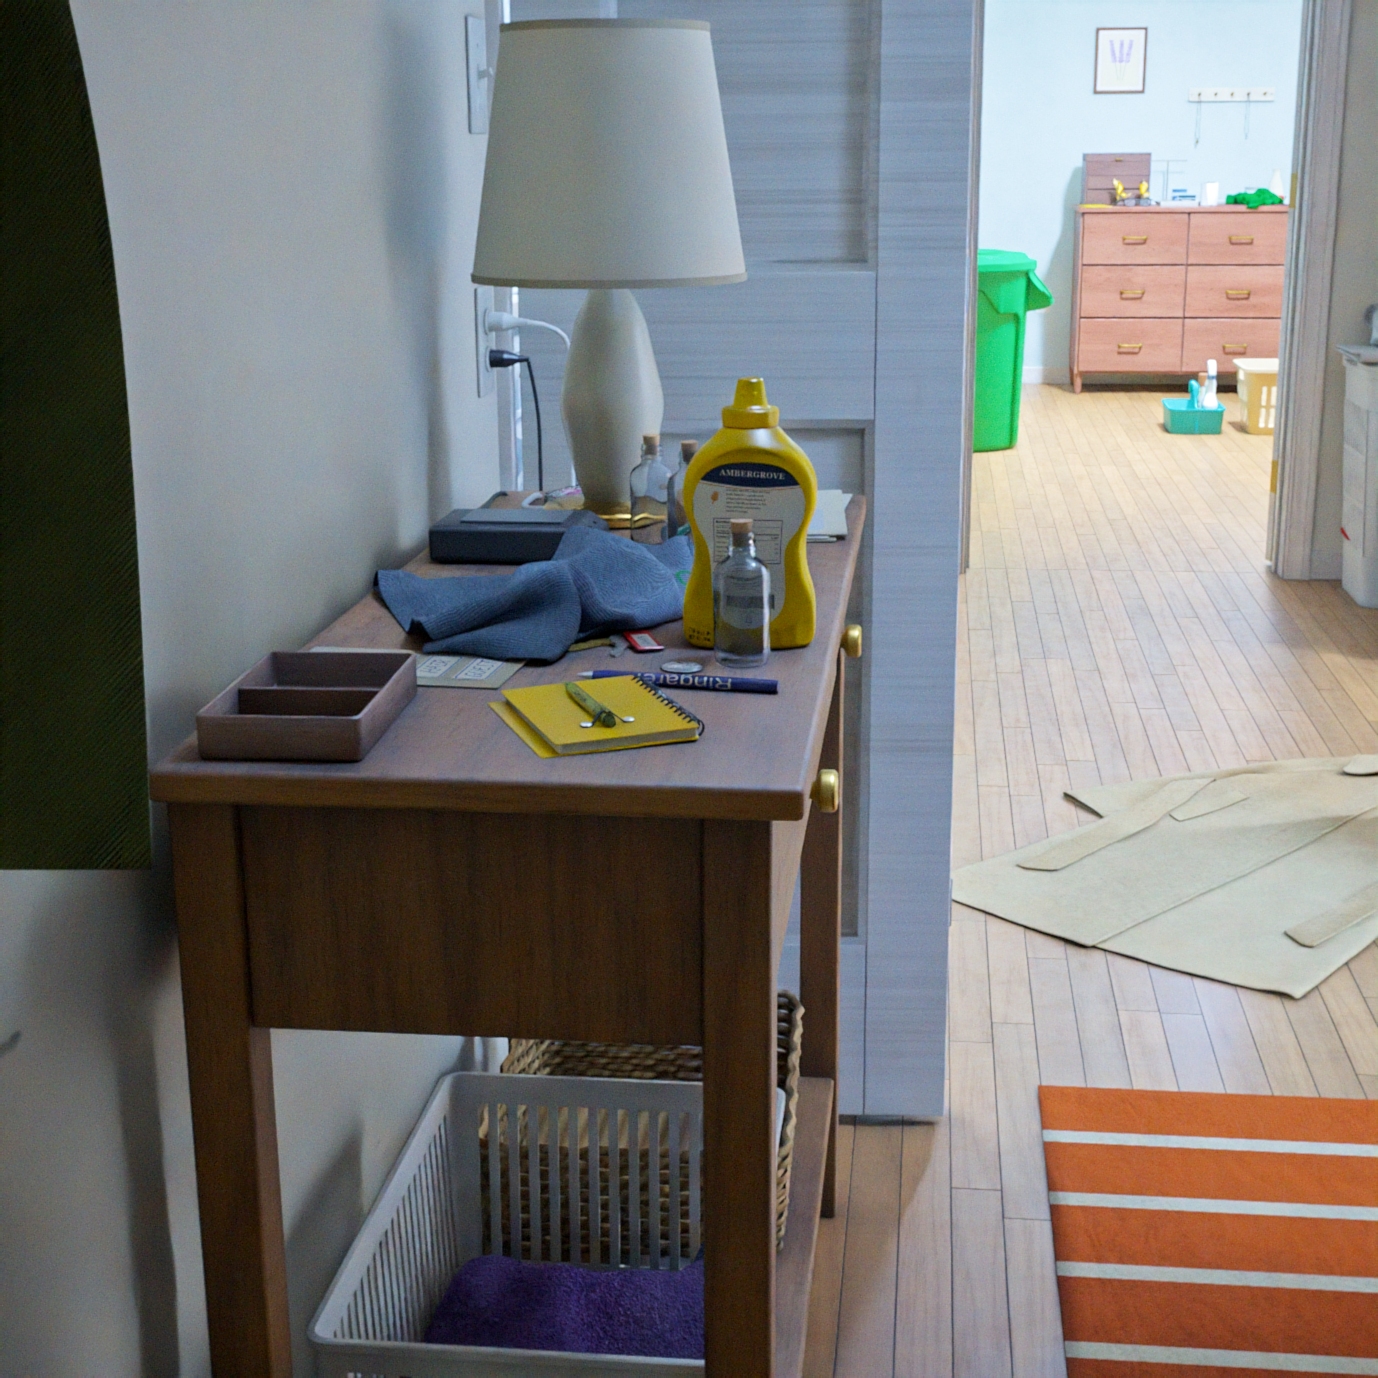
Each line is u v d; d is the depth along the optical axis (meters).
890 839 2.374
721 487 1.434
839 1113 2.468
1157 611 5.168
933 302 2.214
